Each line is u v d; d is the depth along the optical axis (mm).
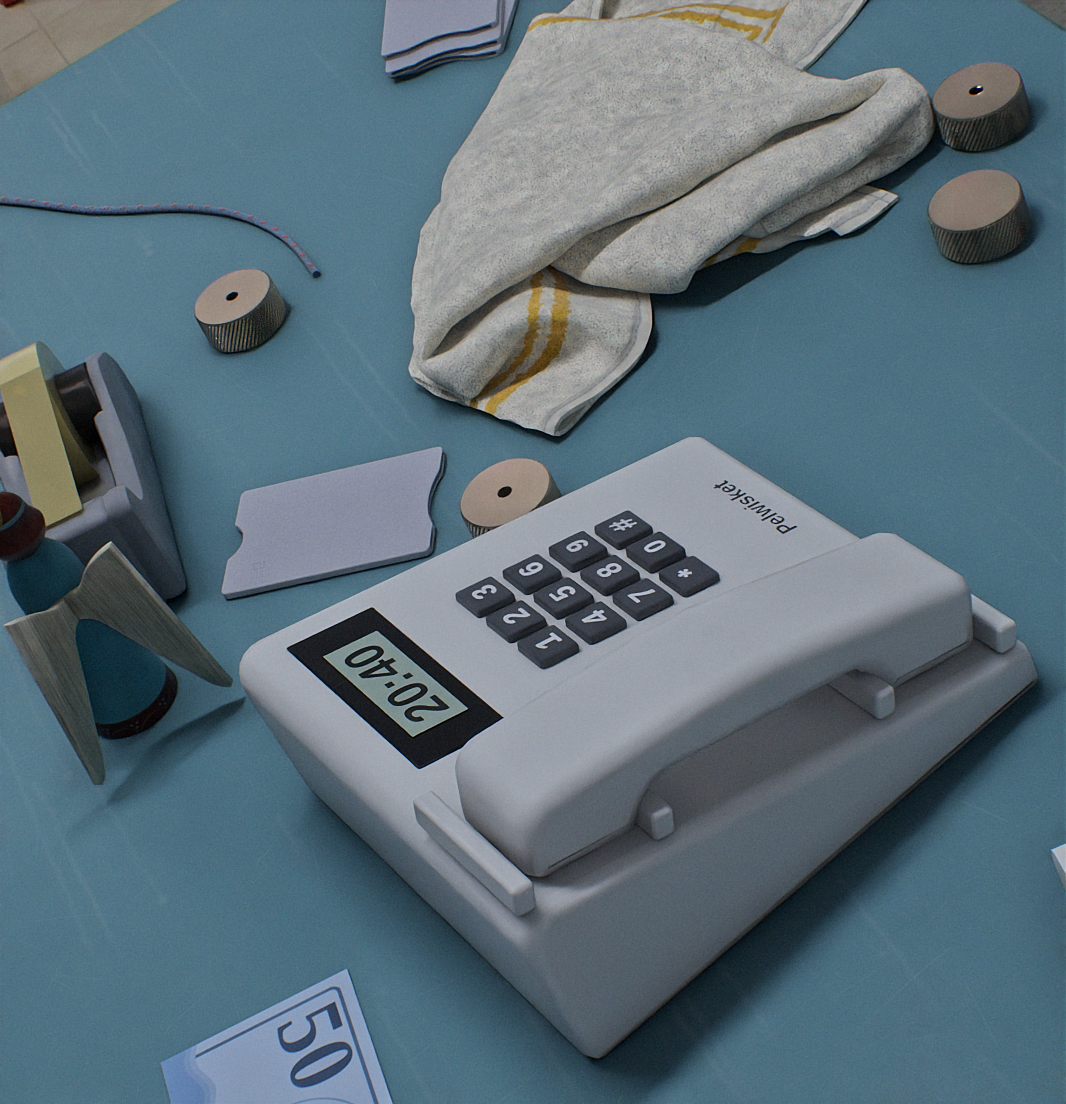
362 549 1063
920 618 857
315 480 1104
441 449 1089
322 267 1219
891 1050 813
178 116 1361
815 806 852
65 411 1121
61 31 3446
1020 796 863
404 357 1148
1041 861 842
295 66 1353
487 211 1142
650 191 1104
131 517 1056
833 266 1087
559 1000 825
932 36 1173
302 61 1354
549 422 1070
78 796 1027
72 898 989
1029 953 820
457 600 942
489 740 824
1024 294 1033
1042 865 841
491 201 1146
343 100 1314
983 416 993
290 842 968
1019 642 884
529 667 905
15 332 1274
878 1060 812
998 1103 787
